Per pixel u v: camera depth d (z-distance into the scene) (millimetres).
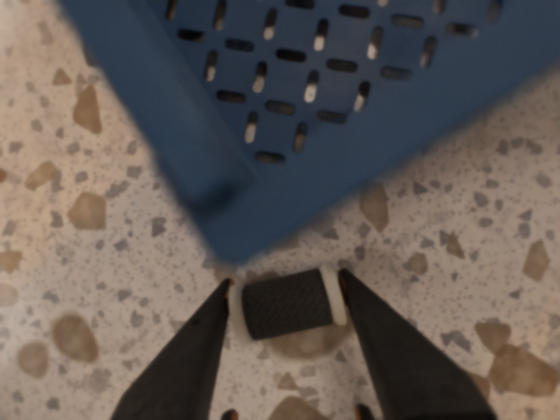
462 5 145
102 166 168
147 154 166
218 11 162
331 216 159
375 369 96
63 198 170
